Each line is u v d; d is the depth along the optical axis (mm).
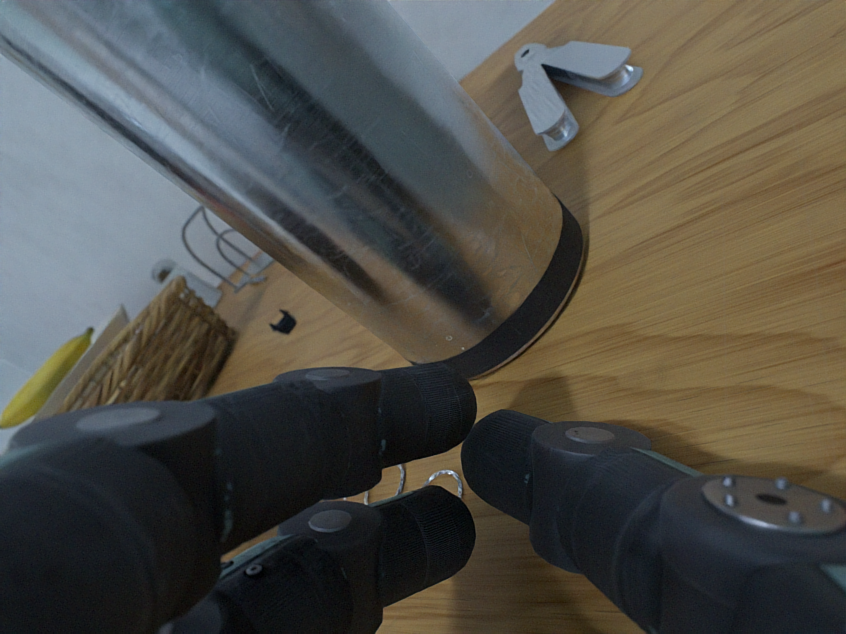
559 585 119
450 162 146
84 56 117
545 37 359
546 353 169
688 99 195
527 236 162
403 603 149
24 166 701
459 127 149
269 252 162
